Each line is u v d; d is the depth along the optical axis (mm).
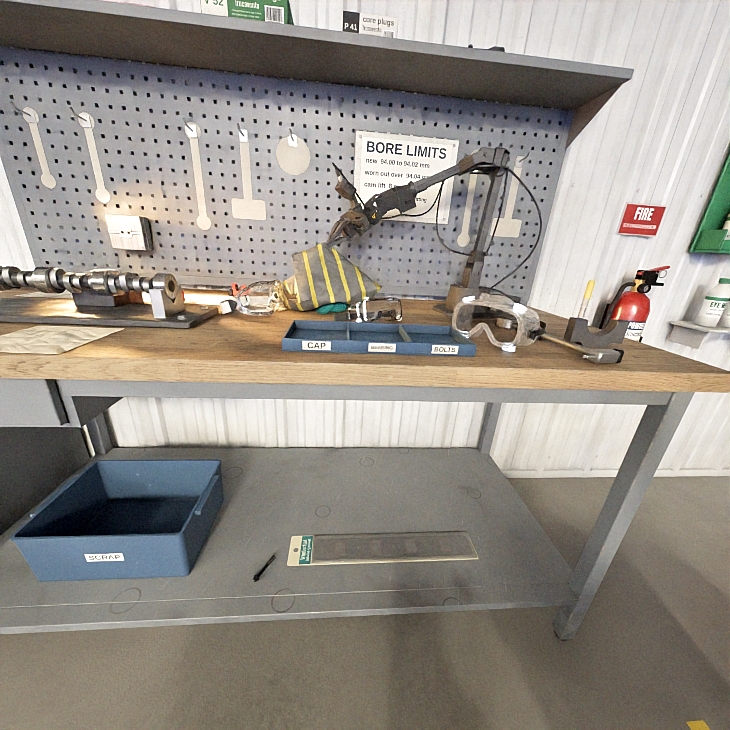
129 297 781
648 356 666
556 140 1048
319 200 1058
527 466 1636
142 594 817
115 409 1329
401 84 927
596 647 939
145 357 492
